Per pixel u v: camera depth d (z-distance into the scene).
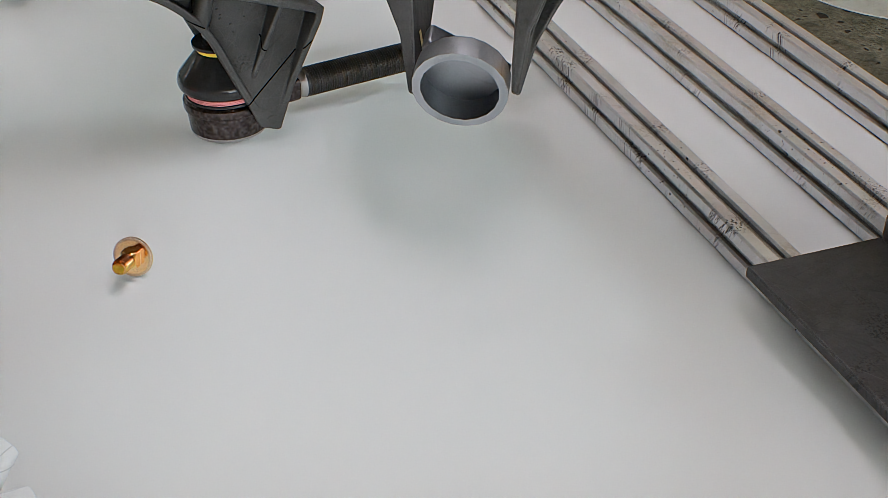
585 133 0.698
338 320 0.551
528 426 0.491
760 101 0.688
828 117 0.713
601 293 0.567
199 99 0.672
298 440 0.485
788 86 0.747
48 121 0.717
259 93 0.671
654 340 0.537
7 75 0.771
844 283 0.527
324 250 0.599
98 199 0.642
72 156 0.681
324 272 0.583
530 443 0.482
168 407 0.502
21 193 0.648
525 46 0.556
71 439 0.486
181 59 0.788
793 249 0.560
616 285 0.572
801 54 0.746
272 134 0.701
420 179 0.656
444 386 0.512
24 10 0.860
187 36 0.819
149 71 0.773
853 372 0.476
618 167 0.665
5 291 0.572
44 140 0.697
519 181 0.654
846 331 0.498
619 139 0.677
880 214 0.585
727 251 0.584
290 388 0.512
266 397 0.507
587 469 0.470
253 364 0.525
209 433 0.489
